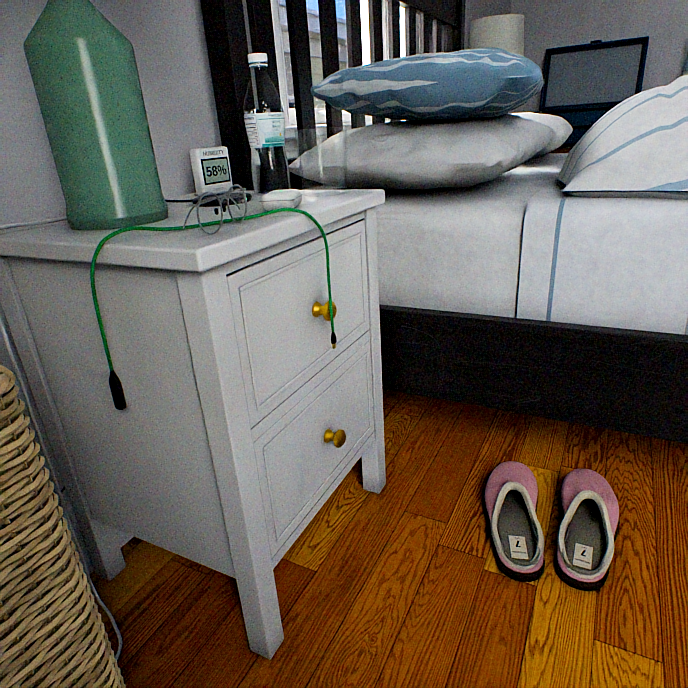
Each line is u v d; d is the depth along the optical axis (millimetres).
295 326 658
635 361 778
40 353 688
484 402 923
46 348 677
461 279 902
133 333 580
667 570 804
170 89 906
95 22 554
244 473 595
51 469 739
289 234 592
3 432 326
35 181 718
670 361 755
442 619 750
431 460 1105
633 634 710
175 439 621
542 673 668
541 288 839
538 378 859
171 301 531
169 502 683
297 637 738
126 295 560
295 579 834
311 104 1143
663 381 770
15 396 339
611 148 803
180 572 863
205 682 686
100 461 725
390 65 900
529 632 723
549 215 801
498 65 836
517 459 1089
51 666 382
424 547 879
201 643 739
